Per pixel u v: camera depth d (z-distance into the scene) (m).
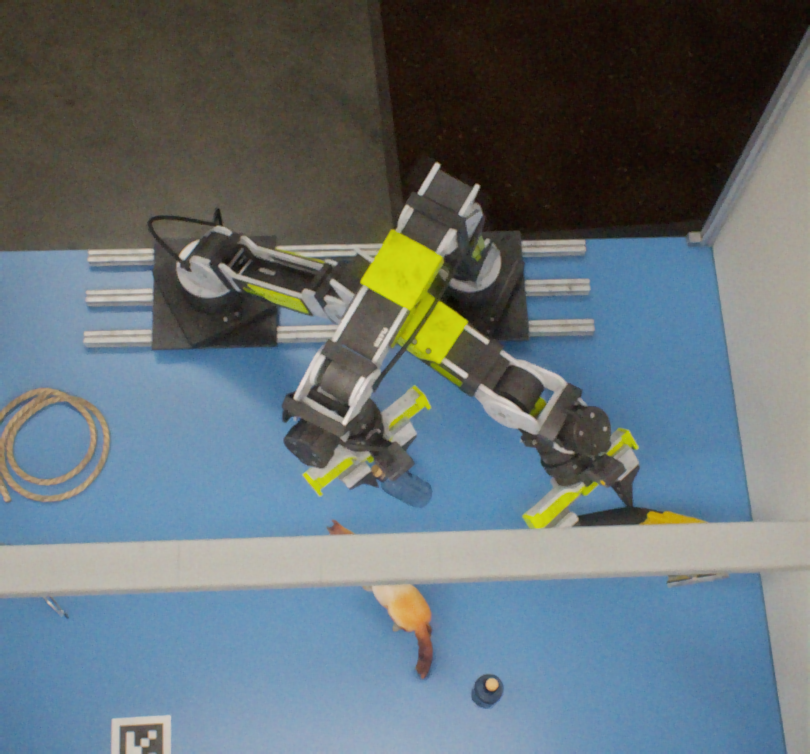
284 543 0.956
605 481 1.616
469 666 1.813
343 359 1.517
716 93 3.004
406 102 2.965
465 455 1.927
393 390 1.961
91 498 1.882
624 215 2.877
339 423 1.522
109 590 0.941
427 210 1.533
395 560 0.955
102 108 2.940
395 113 2.953
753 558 0.965
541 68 3.012
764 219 1.816
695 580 1.648
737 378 1.957
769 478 1.825
